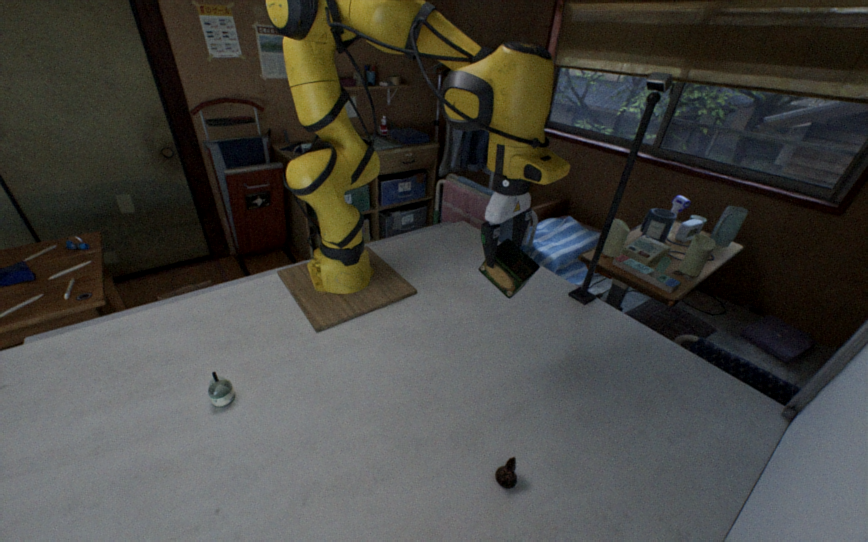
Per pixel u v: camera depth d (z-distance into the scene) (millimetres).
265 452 652
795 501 422
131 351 829
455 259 1254
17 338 1163
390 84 2786
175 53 2076
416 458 658
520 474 645
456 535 560
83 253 1458
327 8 658
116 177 2182
